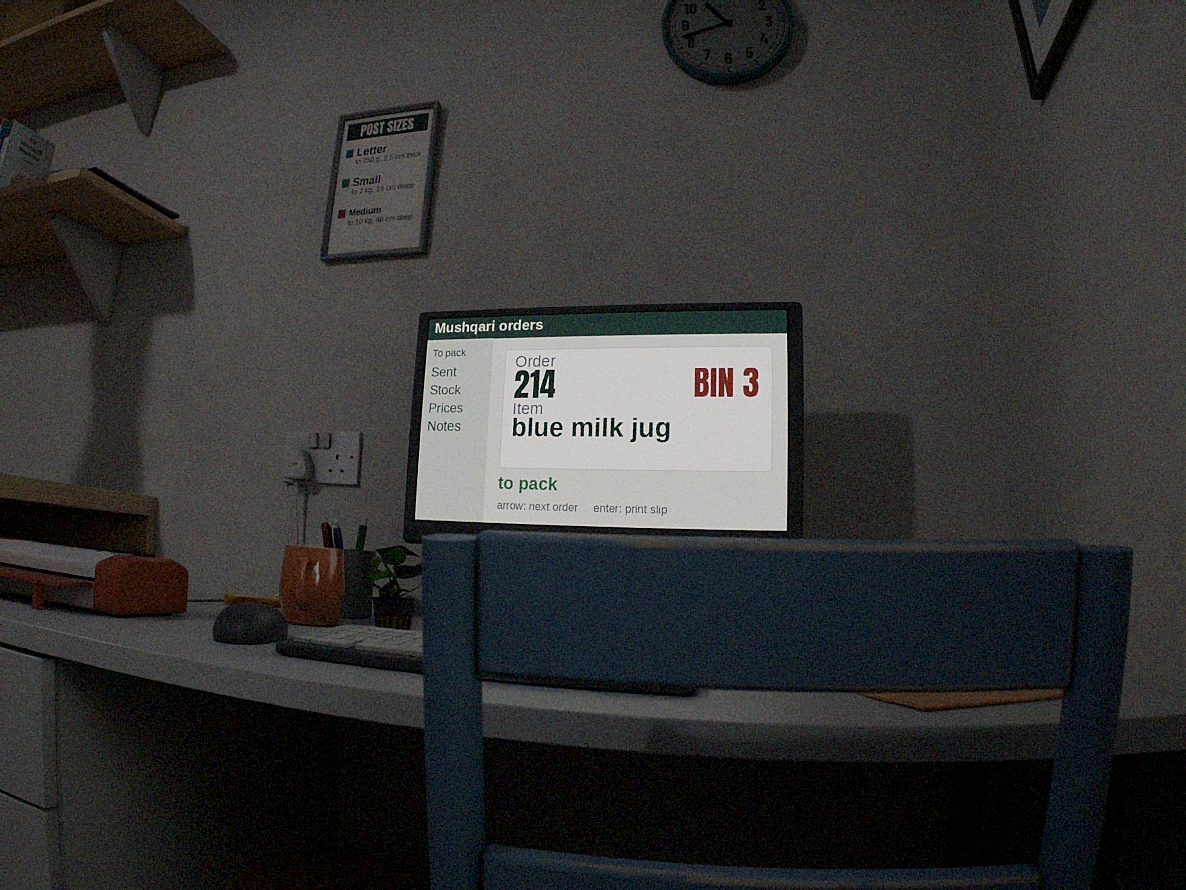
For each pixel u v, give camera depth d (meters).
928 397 1.094
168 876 0.756
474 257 1.283
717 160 1.220
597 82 1.290
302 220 1.374
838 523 1.094
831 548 0.402
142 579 0.818
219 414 1.347
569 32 1.319
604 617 0.421
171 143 1.492
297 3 1.481
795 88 1.212
